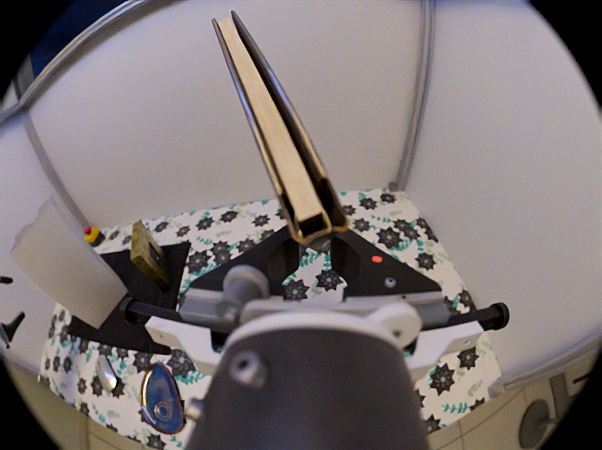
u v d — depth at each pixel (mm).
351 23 320
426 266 472
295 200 66
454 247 457
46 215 205
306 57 386
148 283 474
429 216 562
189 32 289
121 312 67
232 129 503
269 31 328
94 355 305
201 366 53
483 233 348
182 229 623
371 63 400
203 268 512
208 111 453
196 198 649
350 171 648
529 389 476
